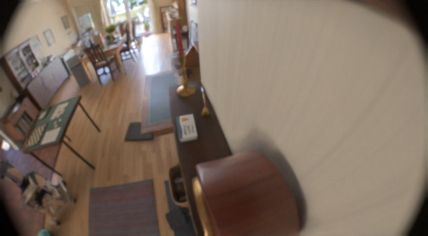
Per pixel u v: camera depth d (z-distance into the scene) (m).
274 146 0.234
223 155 0.486
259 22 0.188
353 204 0.093
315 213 0.148
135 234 1.105
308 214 0.162
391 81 0.054
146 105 1.267
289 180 0.204
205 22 0.449
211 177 0.197
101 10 3.966
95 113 2.290
